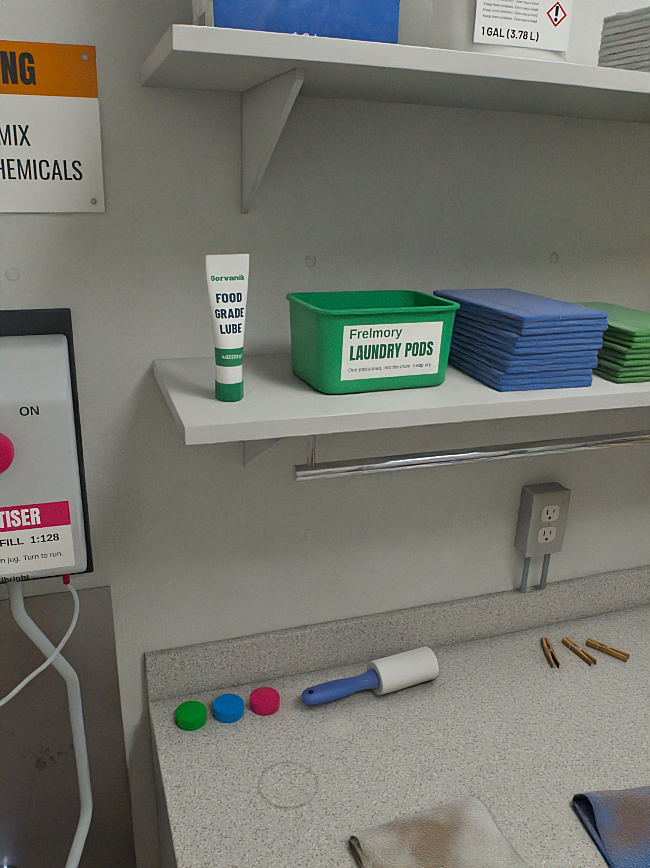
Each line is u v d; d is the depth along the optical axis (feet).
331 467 2.670
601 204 3.461
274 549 3.507
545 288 3.515
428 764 3.175
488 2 2.314
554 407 2.655
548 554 3.991
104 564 3.245
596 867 2.692
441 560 3.866
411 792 3.023
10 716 3.330
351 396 2.577
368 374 2.585
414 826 2.785
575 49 3.156
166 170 2.783
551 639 4.086
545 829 2.856
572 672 3.809
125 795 3.695
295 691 3.612
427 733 3.358
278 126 2.342
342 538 3.613
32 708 3.354
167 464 3.185
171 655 3.450
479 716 3.475
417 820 2.815
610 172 3.418
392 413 2.441
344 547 3.635
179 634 3.493
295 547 3.542
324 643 3.724
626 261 3.617
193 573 3.407
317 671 3.766
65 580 3.014
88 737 3.506
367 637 3.803
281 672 3.697
